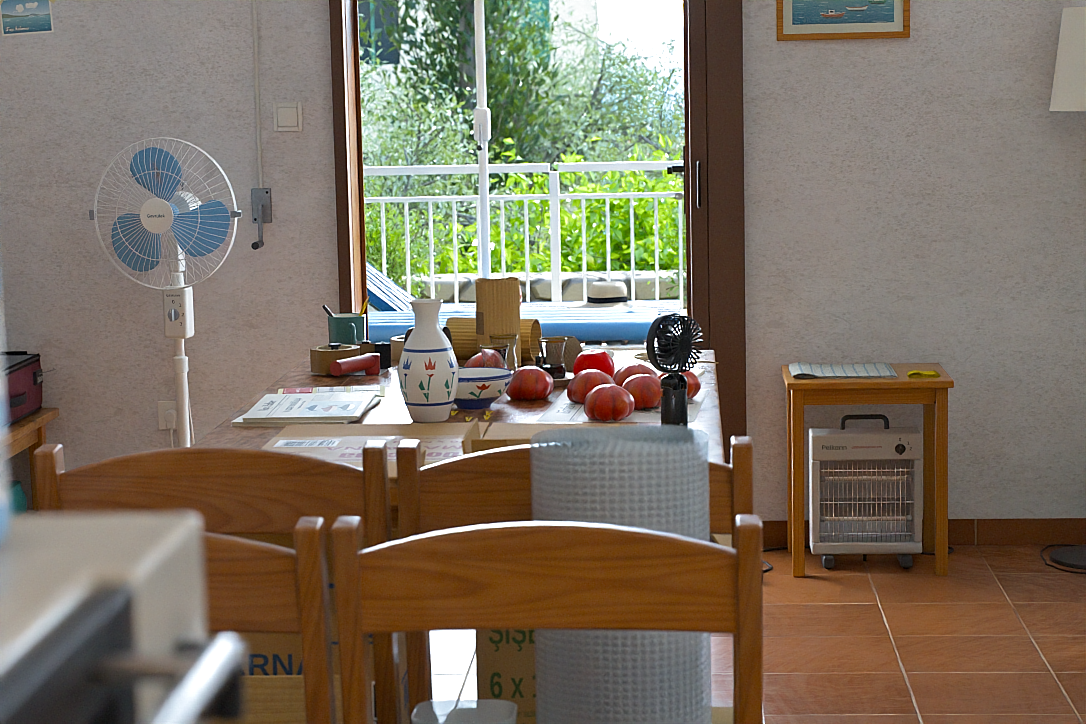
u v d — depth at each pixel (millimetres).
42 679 675
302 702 2795
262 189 6388
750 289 6344
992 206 6267
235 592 2288
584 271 9876
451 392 3995
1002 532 6379
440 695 4978
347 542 2272
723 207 6268
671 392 3723
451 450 3633
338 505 2765
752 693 2283
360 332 4886
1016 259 6282
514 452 2726
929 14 6208
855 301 6329
